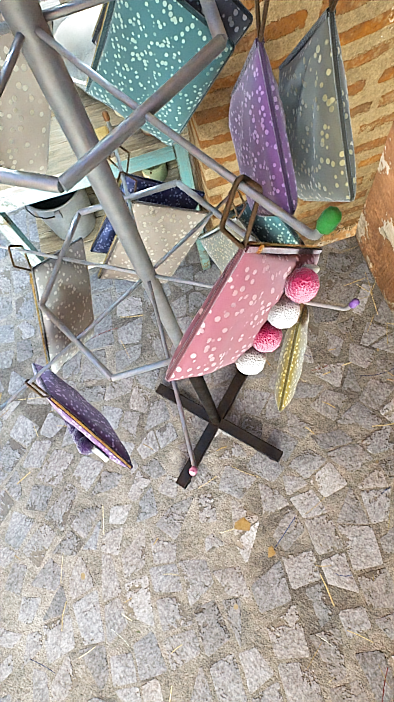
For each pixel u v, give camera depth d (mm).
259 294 386
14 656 1554
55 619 1570
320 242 1890
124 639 1518
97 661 1509
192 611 1515
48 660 1532
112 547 1618
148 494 1662
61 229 1699
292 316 426
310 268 424
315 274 414
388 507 1537
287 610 1476
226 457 1666
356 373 1708
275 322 431
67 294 895
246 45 1062
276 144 431
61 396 738
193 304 1909
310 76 443
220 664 1455
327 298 1828
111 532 1636
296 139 509
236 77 1122
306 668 1422
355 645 1425
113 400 1812
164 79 552
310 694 1402
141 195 733
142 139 1302
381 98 1305
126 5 500
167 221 866
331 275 1861
